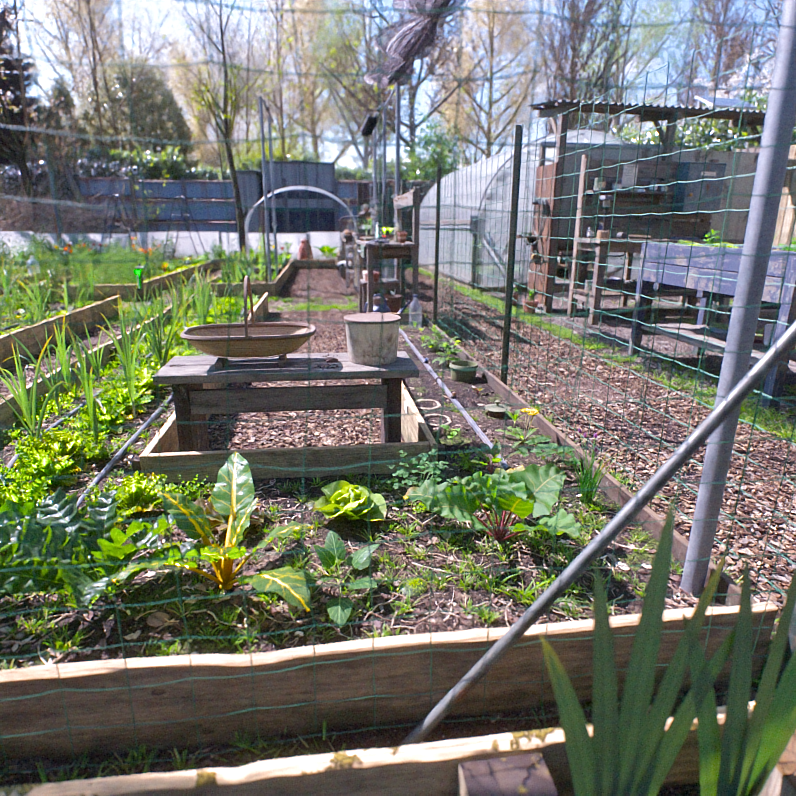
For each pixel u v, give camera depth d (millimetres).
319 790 754
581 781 689
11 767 887
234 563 1353
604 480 1740
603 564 1348
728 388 1108
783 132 963
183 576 1294
